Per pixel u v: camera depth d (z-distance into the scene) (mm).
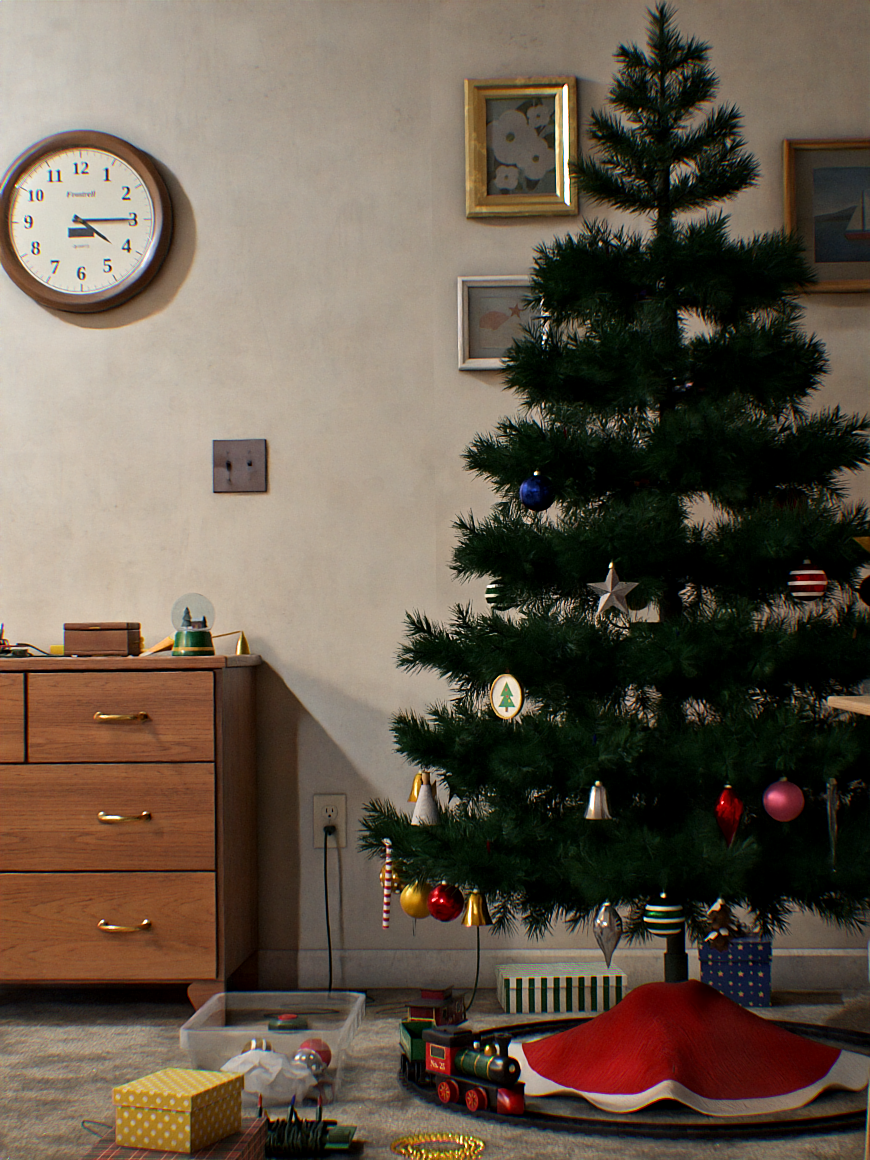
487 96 4313
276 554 4331
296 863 4307
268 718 4321
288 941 4303
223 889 3875
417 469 4318
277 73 4364
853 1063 3323
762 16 4303
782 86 4296
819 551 3161
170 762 3889
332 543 4324
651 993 3345
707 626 2983
